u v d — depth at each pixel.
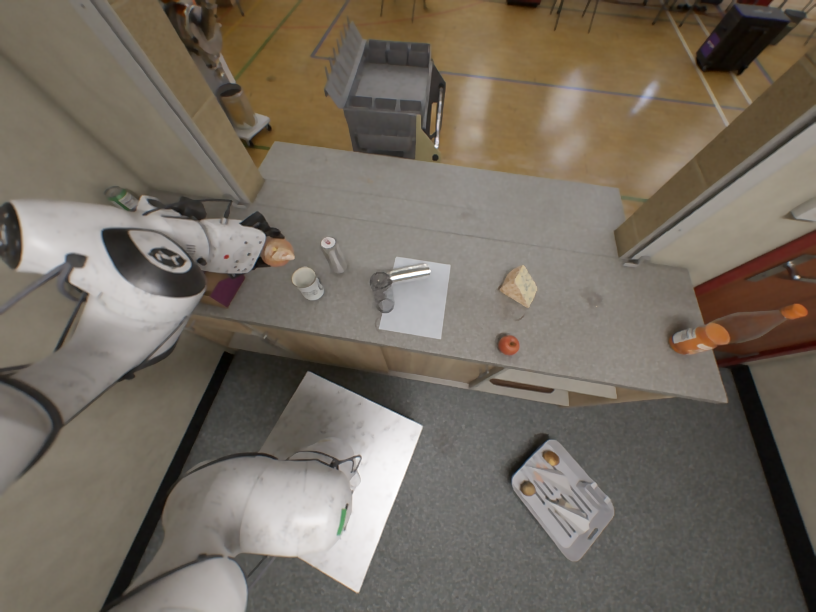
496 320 0.867
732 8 3.037
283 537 0.320
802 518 1.338
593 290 0.923
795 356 1.453
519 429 1.569
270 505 0.330
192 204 0.464
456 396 1.638
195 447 1.488
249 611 1.221
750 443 1.568
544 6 4.011
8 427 0.160
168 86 0.684
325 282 0.909
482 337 0.841
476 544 1.343
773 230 0.767
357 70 1.261
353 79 1.217
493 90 3.038
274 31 3.481
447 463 1.487
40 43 0.635
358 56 1.302
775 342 1.366
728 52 3.164
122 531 1.180
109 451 1.076
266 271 0.921
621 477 1.480
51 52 0.650
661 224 0.819
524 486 1.336
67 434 0.933
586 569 1.313
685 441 1.564
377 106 1.194
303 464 0.387
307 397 0.750
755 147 0.597
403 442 0.709
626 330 0.864
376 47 1.393
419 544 1.337
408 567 1.299
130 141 0.863
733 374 1.729
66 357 0.280
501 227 1.029
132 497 1.200
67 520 0.972
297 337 1.091
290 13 3.706
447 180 1.128
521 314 0.878
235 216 1.019
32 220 0.251
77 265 0.263
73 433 0.949
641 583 1.296
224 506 0.315
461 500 1.418
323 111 2.795
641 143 2.708
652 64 3.377
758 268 0.893
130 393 1.120
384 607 1.238
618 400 1.163
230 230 0.447
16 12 0.585
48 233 0.257
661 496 1.447
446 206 1.067
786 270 0.908
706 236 0.826
